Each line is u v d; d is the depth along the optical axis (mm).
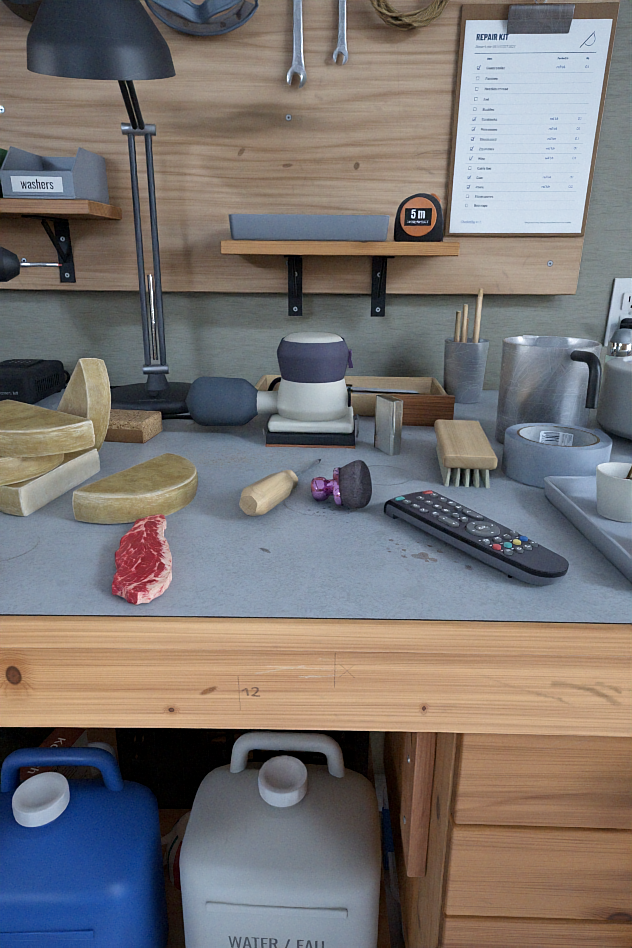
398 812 868
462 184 987
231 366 1131
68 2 598
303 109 961
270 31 929
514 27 915
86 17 598
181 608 432
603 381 850
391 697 463
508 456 688
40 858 708
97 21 600
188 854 737
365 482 589
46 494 606
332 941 735
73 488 649
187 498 602
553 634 415
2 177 863
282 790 745
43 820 723
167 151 983
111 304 1098
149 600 435
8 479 572
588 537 535
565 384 745
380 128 968
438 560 503
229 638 419
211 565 492
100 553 510
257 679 460
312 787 785
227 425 831
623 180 1024
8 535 541
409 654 451
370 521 575
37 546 522
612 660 450
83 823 743
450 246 882
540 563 460
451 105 957
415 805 613
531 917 561
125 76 618
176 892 950
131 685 463
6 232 1026
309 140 975
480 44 926
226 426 886
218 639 420
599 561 504
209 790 814
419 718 469
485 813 518
